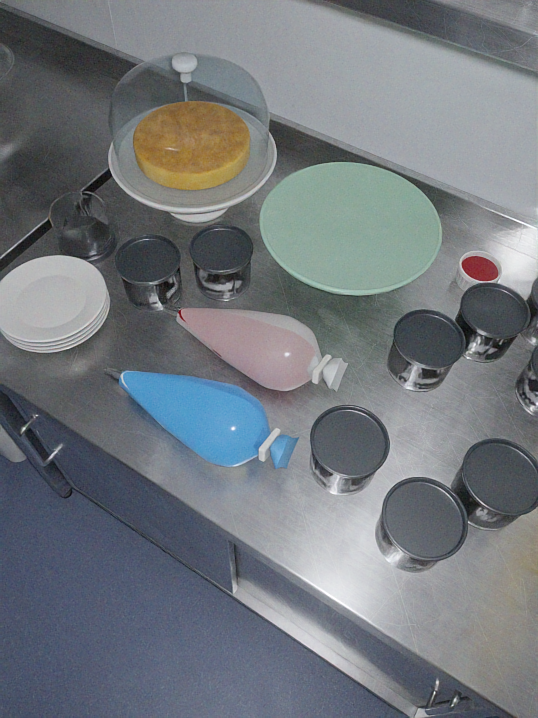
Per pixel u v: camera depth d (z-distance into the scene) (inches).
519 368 35.52
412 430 33.12
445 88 36.23
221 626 60.08
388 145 41.40
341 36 37.49
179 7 42.66
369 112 40.33
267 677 57.70
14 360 35.02
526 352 36.17
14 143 45.67
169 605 61.05
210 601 61.35
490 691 26.25
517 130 35.66
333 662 52.32
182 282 38.54
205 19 42.18
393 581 28.69
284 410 33.62
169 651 58.73
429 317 33.90
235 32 41.59
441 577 28.85
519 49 21.28
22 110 47.91
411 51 35.73
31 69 51.01
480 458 29.23
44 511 66.06
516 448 29.48
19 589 61.56
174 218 41.68
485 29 21.42
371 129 41.22
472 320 33.85
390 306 37.86
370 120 40.74
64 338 34.28
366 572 28.89
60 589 61.65
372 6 23.04
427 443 32.71
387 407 33.88
